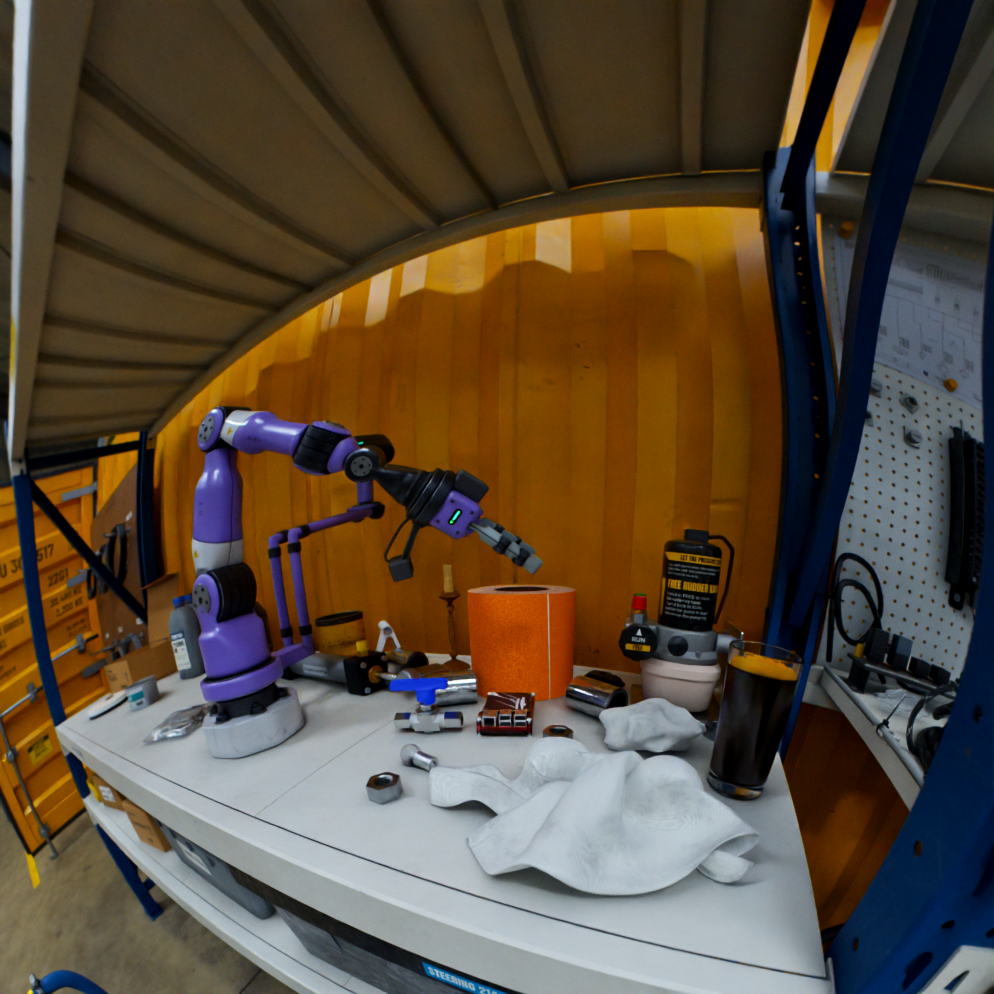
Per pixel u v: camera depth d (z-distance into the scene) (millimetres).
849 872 879
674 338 397
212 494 293
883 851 833
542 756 352
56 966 896
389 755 452
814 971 223
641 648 507
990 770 106
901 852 175
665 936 254
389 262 269
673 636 501
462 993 405
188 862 672
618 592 745
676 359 428
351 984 532
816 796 837
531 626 524
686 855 307
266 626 791
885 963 165
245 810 361
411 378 561
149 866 690
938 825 144
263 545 909
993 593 91
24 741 1102
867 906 201
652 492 605
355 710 572
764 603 654
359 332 494
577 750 359
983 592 99
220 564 359
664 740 440
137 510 789
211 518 312
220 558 352
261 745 465
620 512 658
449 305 435
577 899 281
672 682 530
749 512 589
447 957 291
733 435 513
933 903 138
